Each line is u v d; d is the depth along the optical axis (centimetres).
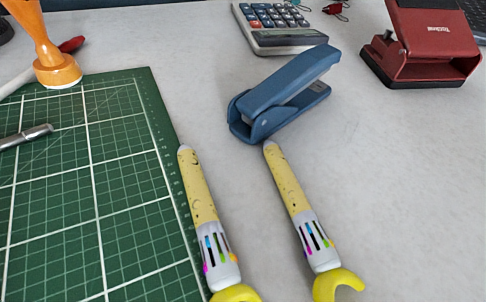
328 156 23.8
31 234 16.4
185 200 19.0
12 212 17.2
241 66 32.0
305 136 25.2
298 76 23.2
